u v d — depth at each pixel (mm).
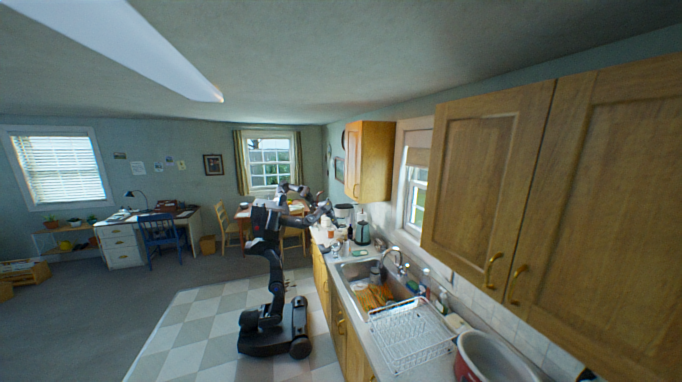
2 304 2404
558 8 467
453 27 549
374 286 1692
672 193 375
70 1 367
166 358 1832
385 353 933
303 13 495
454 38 607
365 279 1811
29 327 2116
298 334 1843
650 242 400
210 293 2611
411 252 1625
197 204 3710
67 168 3062
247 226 3578
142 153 3281
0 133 2728
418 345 1046
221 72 937
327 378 1691
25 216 3006
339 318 1615
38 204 3019
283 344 1821
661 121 380
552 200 536
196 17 516
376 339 1075
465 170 773
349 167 1934
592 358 487
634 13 482
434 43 639
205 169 3603
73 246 3184
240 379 1677
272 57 761
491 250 699
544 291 573
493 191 684
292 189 2132
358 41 632
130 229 2977
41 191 3050
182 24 549
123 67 885
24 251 3092
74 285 2726
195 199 3681
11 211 2946
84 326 2134
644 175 401
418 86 1138
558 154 519
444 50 687
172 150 3401
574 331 514
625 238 429
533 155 568
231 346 1944
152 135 3269
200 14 504
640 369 424
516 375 814
